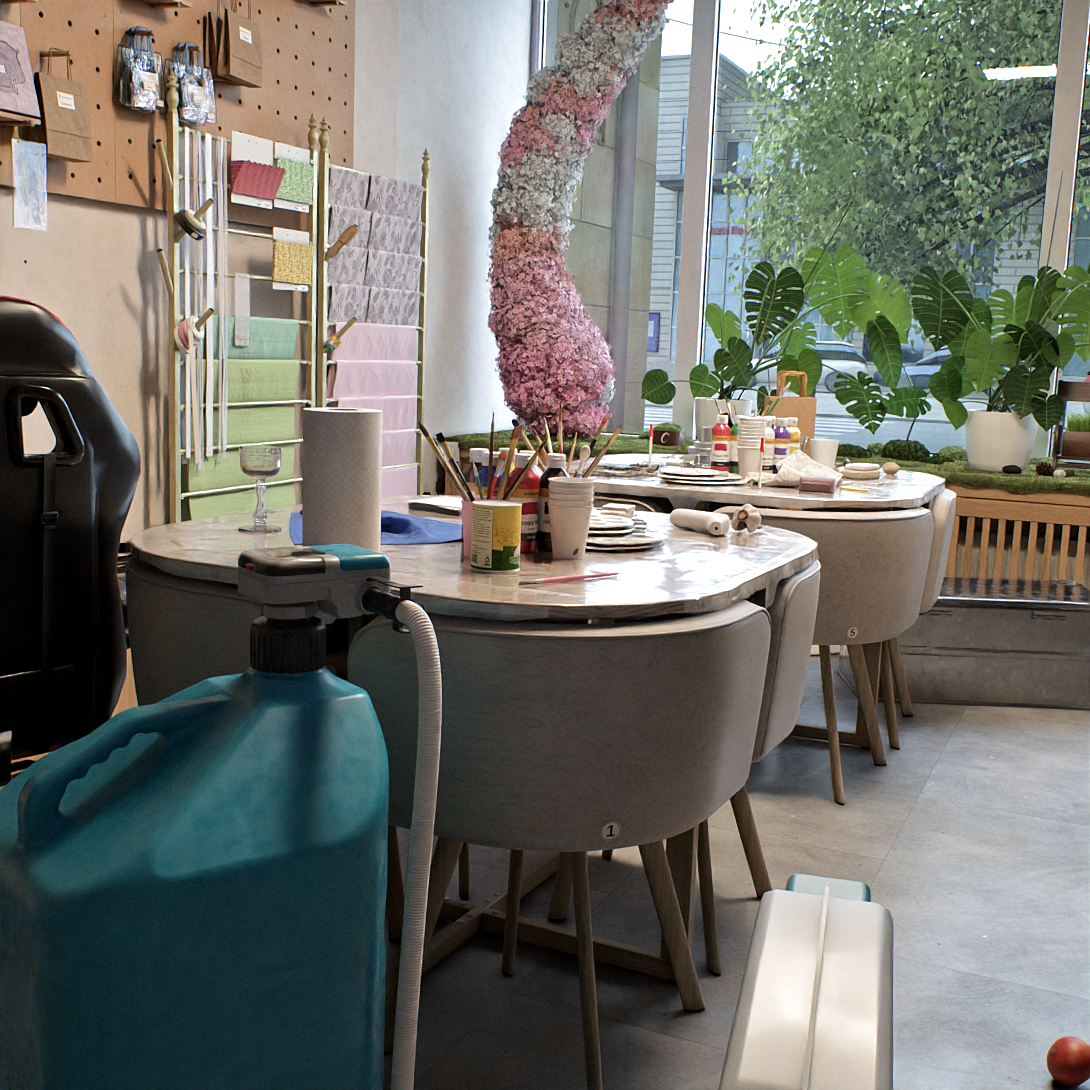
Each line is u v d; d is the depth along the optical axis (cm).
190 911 136.7
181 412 427.4
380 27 511.6
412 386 535.1
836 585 310.6
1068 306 513.8
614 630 175.2
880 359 542.0
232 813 142.9
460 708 177.0
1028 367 504.7
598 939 234.0
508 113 616.9
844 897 24.3
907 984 230.0
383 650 181.1
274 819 144.8
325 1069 149.9
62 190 367.3
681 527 252.5
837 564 309.4
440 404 584.3
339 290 479.0
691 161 604.0
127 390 403.7
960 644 414.2
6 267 356.8
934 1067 203.4
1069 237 545.1
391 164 528.4
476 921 241.8
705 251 610.8
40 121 345.5
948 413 520.0
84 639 226.5
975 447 513.0
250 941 141.6
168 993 136.5
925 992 227.3
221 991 140.3
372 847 151.3
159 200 403.1
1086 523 469.6
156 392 415.7
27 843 145.1
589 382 571.4
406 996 155.5
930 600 358.5
